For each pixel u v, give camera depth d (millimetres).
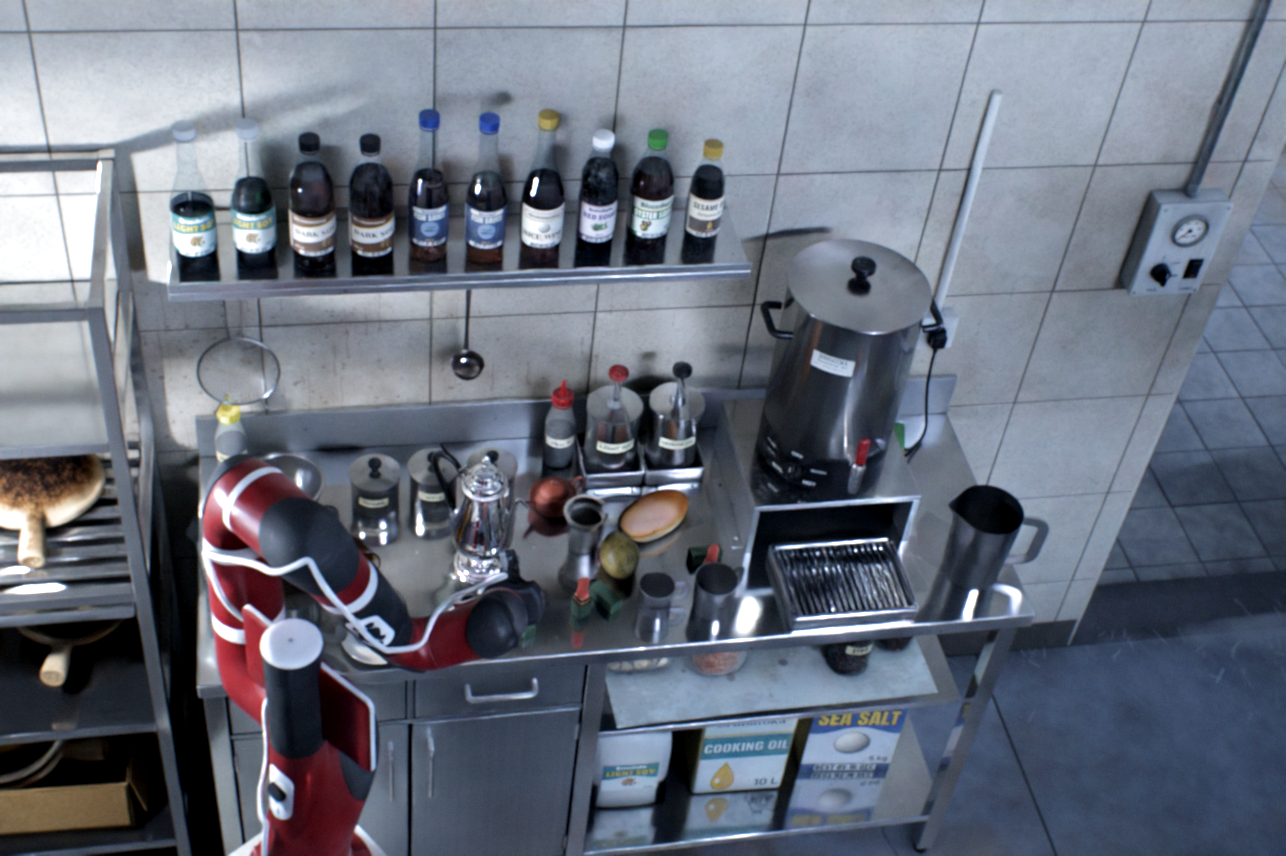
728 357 3284
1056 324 3390
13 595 2817
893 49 2854
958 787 3851
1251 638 4271
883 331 2826
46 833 3345
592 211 2759
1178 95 3038
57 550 2896
